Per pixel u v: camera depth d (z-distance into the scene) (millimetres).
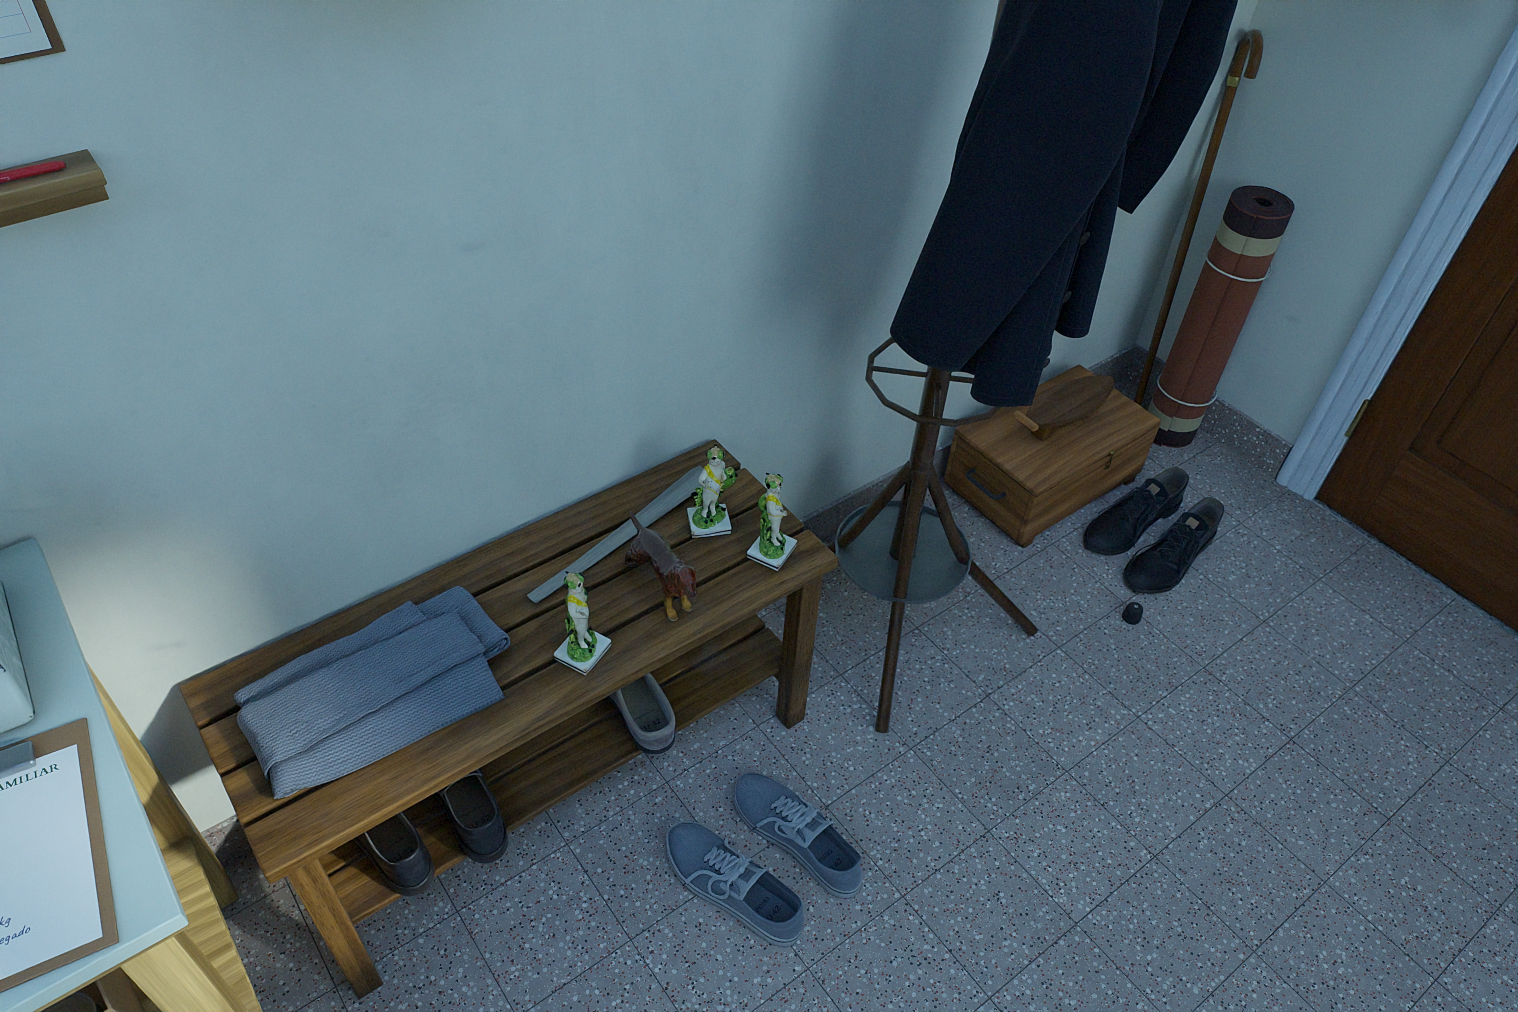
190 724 1565
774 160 1602
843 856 1812
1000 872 1830
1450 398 2162
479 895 1764
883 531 2107
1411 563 2367
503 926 1730
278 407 1342
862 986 1688
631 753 1789
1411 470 2276
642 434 1789
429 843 1664
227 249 1186
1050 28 1218
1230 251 2238
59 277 1098
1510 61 1822
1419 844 1900
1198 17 1867
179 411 1265
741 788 1868
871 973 1703
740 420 1928
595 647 1547
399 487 1538
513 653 1553
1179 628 2216
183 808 1598
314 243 1243
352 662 1484
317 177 1199
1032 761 1983
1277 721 2067
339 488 1475
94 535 1294
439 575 1649
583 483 1772
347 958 1550
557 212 1422
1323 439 2399
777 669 1922
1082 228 1407
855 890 1769
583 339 1583
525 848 1824
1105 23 1200
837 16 1512
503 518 1707
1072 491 2326
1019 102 1275
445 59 1207
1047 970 1718
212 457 1328
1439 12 1890
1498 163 1905
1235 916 1793
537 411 1613
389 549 1598
